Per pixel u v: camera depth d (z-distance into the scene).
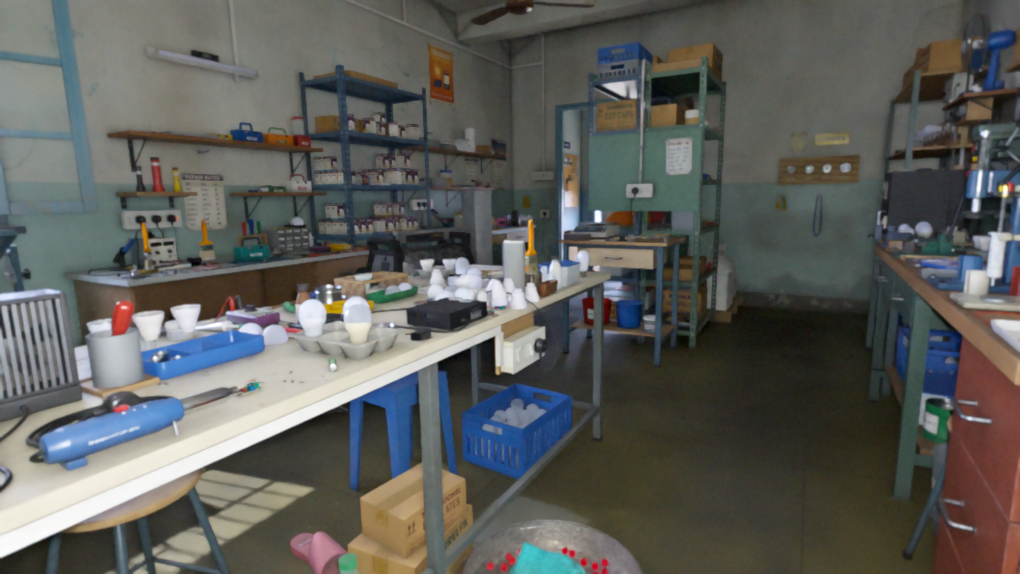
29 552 1.643
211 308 3.139
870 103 4.424
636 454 2.194
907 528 1.684
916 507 1.795
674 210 3.593
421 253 3.087
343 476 2.059
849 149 4.546
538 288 1.703
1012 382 0.877
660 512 1.789
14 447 0.705
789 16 4.621
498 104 5.887
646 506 1.825
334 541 1.571
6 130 2.287
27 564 1.588
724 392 2.867
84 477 0.623
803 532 1.672
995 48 2.856
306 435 2.427
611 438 2.343
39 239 2.459
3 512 0.558
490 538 1.564
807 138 4.690
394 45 4.400
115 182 2.710
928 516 1.489
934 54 3.325
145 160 2.824
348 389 0.975
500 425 2.012
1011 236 1.142
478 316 1.377
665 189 3.602
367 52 4.145
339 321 1.245
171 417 0.726
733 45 4.874
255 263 2.793
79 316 2.574
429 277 2.144
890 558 1.548
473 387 2.623
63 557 1.616
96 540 1.695
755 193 4.967
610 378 3.118
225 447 0.771
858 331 4.081
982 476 0.987
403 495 1.423
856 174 4.533
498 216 6.050
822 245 4.755
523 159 6.153
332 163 3.662
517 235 5.243
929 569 1.500
